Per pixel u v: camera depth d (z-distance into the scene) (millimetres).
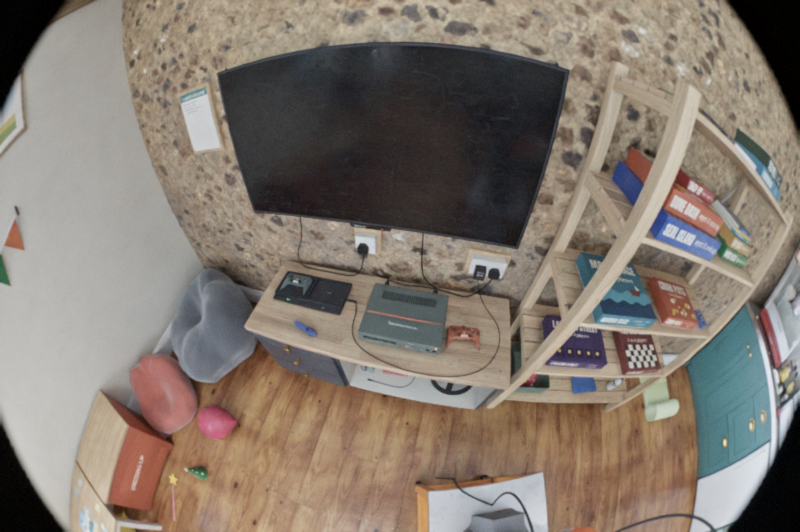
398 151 710
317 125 694
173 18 470
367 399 1384
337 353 997
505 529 391
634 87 346
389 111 630
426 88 565
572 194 791
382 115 642
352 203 876
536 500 525
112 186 858
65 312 585
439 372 945
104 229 859
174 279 1501
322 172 811
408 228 900
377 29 568
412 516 919
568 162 714
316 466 1095
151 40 523
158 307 1359
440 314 1045
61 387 451
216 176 1088
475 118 592
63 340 546
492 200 749
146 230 1195
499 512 493
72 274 646
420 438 1226
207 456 1020
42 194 355
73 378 569
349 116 659
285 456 1115
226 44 610
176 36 548
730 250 347
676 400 990
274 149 777
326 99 631
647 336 917
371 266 1302
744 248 316
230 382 1385
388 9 512
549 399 1150
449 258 1149
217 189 1148
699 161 464
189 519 680
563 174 751
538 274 1010
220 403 1277
